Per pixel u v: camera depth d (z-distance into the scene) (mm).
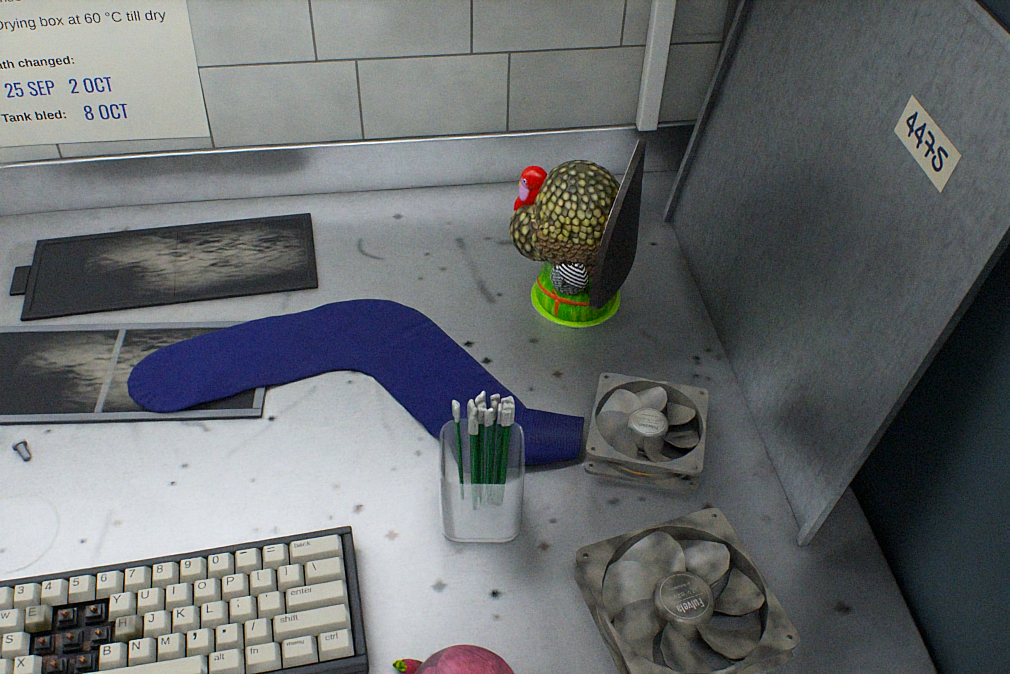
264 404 836
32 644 656
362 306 922
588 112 1032
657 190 1069
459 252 986
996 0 559
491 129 1030
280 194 1042
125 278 941
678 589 693
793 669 678
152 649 649
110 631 663
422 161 1038
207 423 820
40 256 959
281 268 957
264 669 645
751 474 797
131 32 899
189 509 759
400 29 937
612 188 842
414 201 1044
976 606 638
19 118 941
